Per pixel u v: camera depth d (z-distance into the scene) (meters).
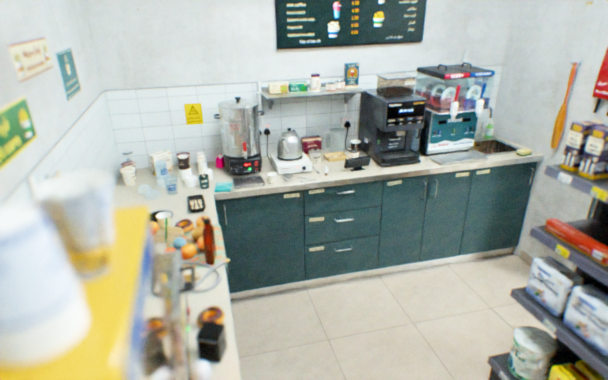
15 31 1.494
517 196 3.270
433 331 2.761
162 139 3.029
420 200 3.068
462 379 2.412
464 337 2.708
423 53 3.249
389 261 3.228
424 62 3.280
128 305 0.644
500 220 3.327
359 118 3.265
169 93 2.917
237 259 2.897
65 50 2.045
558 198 3.056
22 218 0.529
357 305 3.006
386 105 2.795
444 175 3.029
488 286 3.178
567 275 1.905
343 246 3.069
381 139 3.064
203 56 2.880
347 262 3.136
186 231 2.188
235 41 2.890
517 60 3.284
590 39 2.694
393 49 3.179
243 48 2.920
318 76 2.942
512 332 2.740
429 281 3.246
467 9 3.194
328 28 2.980
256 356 2.598
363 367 2.503
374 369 2.488
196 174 2.945
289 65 3.040
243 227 2.809
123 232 0.847
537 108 3.147
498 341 2.671
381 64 3.203
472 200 3.181
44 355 0.548
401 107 2.820
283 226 2.880
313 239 2.982
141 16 2.700
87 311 0.631
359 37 3.057
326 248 3.040
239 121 2.715
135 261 0.752
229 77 2.974
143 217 0.907
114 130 2.928
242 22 2.854
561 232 1.891
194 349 1.452
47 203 0.720
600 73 2.606
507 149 3.380
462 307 2.969
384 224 3.077
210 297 1.704
